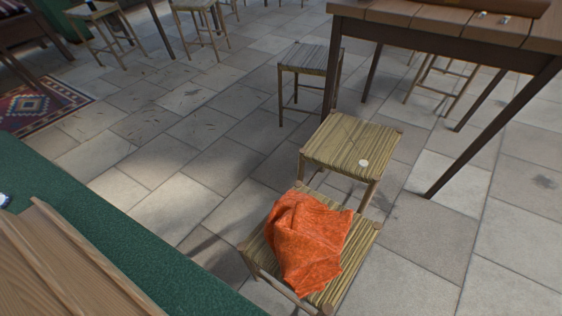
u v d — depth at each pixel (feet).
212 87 5.410
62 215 0.888
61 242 0.776
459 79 5.225
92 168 4.030
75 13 5.118
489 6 1.857
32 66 6.373
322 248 1.567
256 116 4.711
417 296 2.658
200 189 3.674
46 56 6.709
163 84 5.569
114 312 0.645
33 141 4.511
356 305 2.627
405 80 5.282
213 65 6.027
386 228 3.165
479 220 3.184
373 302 2.638
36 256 0.656
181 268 0.751
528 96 1.922
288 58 3.542
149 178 3.848
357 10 2.094
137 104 5.117
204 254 3.045
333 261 1.624
